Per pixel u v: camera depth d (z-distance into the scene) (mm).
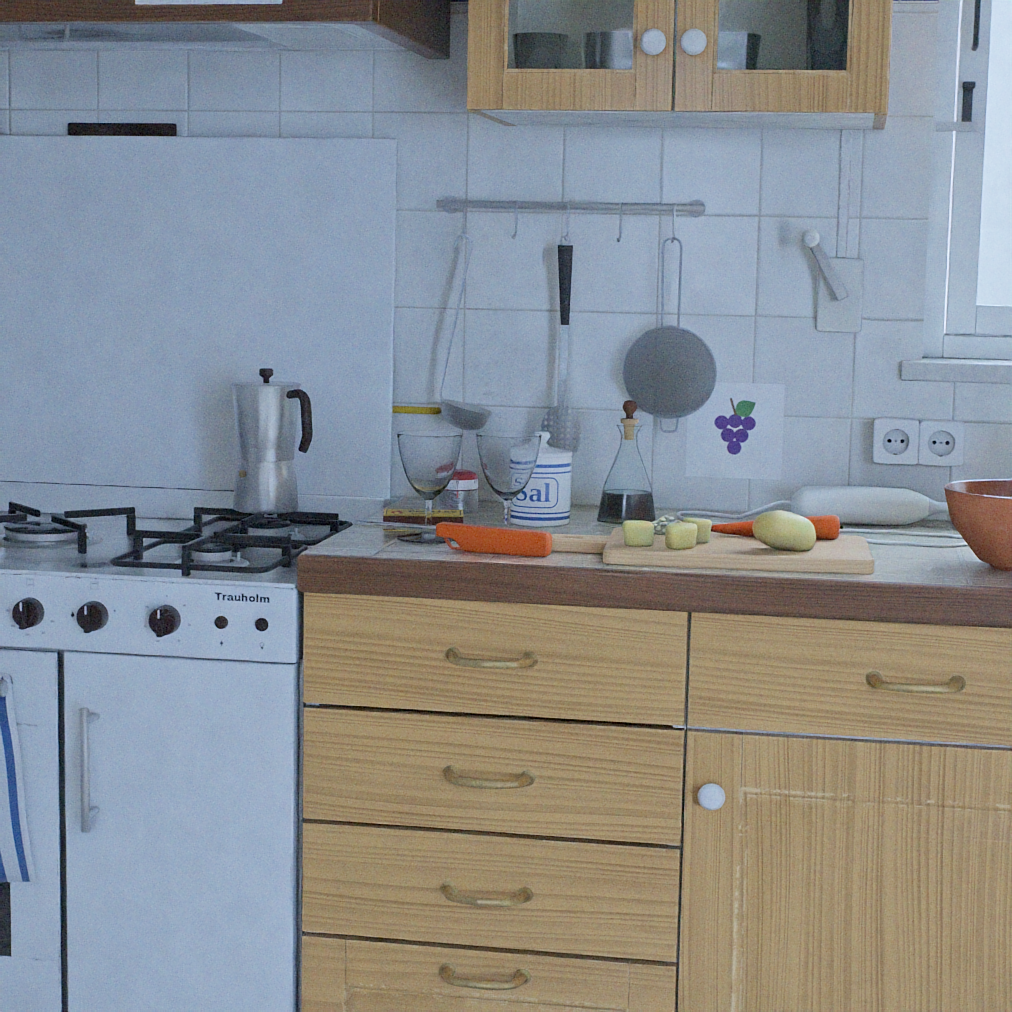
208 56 3046
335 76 3014
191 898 2603
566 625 2456
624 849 2480
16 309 3112
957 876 2410
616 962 2502
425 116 2998
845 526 2850
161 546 2804
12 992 2657
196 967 2615
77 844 2622
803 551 2479
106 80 3080
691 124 2852
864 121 2715
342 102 3018
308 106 3028
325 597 2507
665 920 2482
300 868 2606
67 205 3081
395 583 2463
